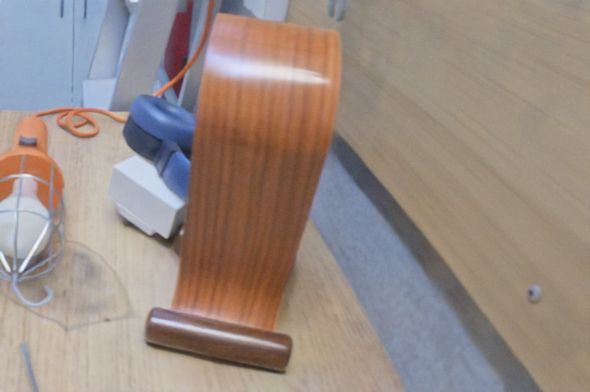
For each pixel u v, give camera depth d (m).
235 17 0.382
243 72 0.346
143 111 0.597
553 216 0.248
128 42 0.833
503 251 0.287
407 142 0.400
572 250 0.235
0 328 0.468
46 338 0.459
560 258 0.242
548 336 0.246
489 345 0.307
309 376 0.418
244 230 0.400
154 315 0.442
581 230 0.230
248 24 0.369
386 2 0.422
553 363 0.241
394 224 0.440
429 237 0.368
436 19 0.354
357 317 0.473
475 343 0.322
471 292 0.316
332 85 0.330
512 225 0.281
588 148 0.227
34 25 2.343
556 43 0.245
